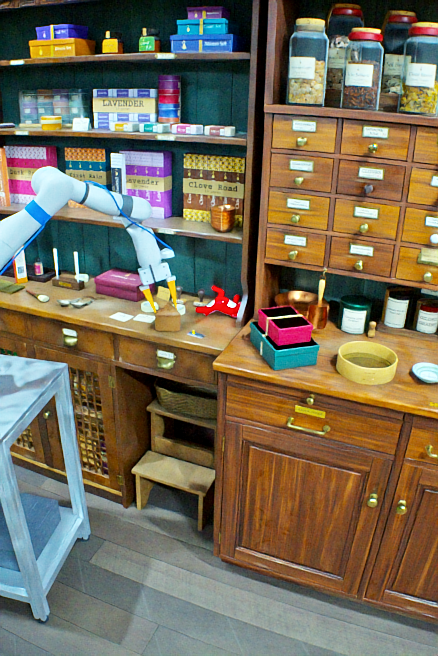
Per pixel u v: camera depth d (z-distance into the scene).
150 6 1.662
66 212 1.953
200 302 1.913
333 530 1.576
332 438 1.441
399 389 1.353
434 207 1.379
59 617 1.643
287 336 1.425
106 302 1.934
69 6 1.765
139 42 1.614
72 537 1.807
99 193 1.493
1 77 1.990
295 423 1.468
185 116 1.775
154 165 1.809
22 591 1.578
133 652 1.543
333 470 1.487
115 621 1.645
